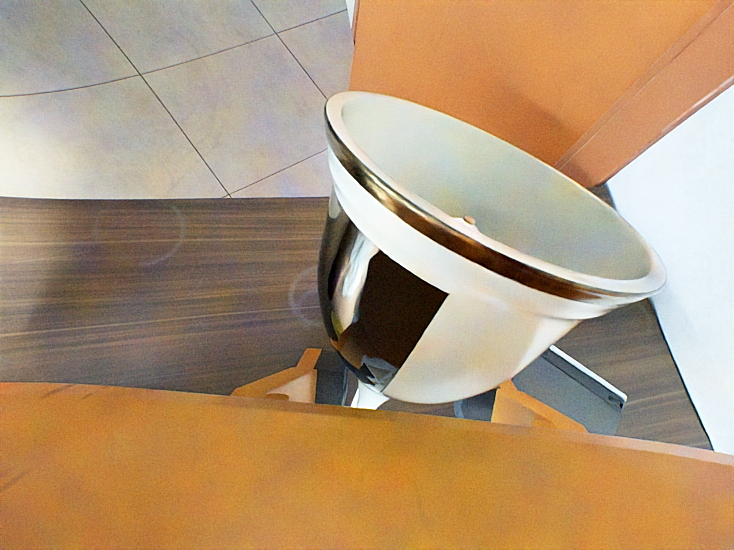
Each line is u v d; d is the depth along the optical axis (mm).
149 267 378
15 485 60
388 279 75
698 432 449
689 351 458
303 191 1605
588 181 558
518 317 72
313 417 78
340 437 73
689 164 442
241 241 405
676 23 490
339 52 1876
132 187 1459
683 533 63
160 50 1665
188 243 393
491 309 71
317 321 395
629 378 453
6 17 1563
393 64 969
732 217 409
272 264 404
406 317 77
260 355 373
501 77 715
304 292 402
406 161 119
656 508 67
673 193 459
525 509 62
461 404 127
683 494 71
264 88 1721
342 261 84
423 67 880
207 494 59
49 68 1537
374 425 78
